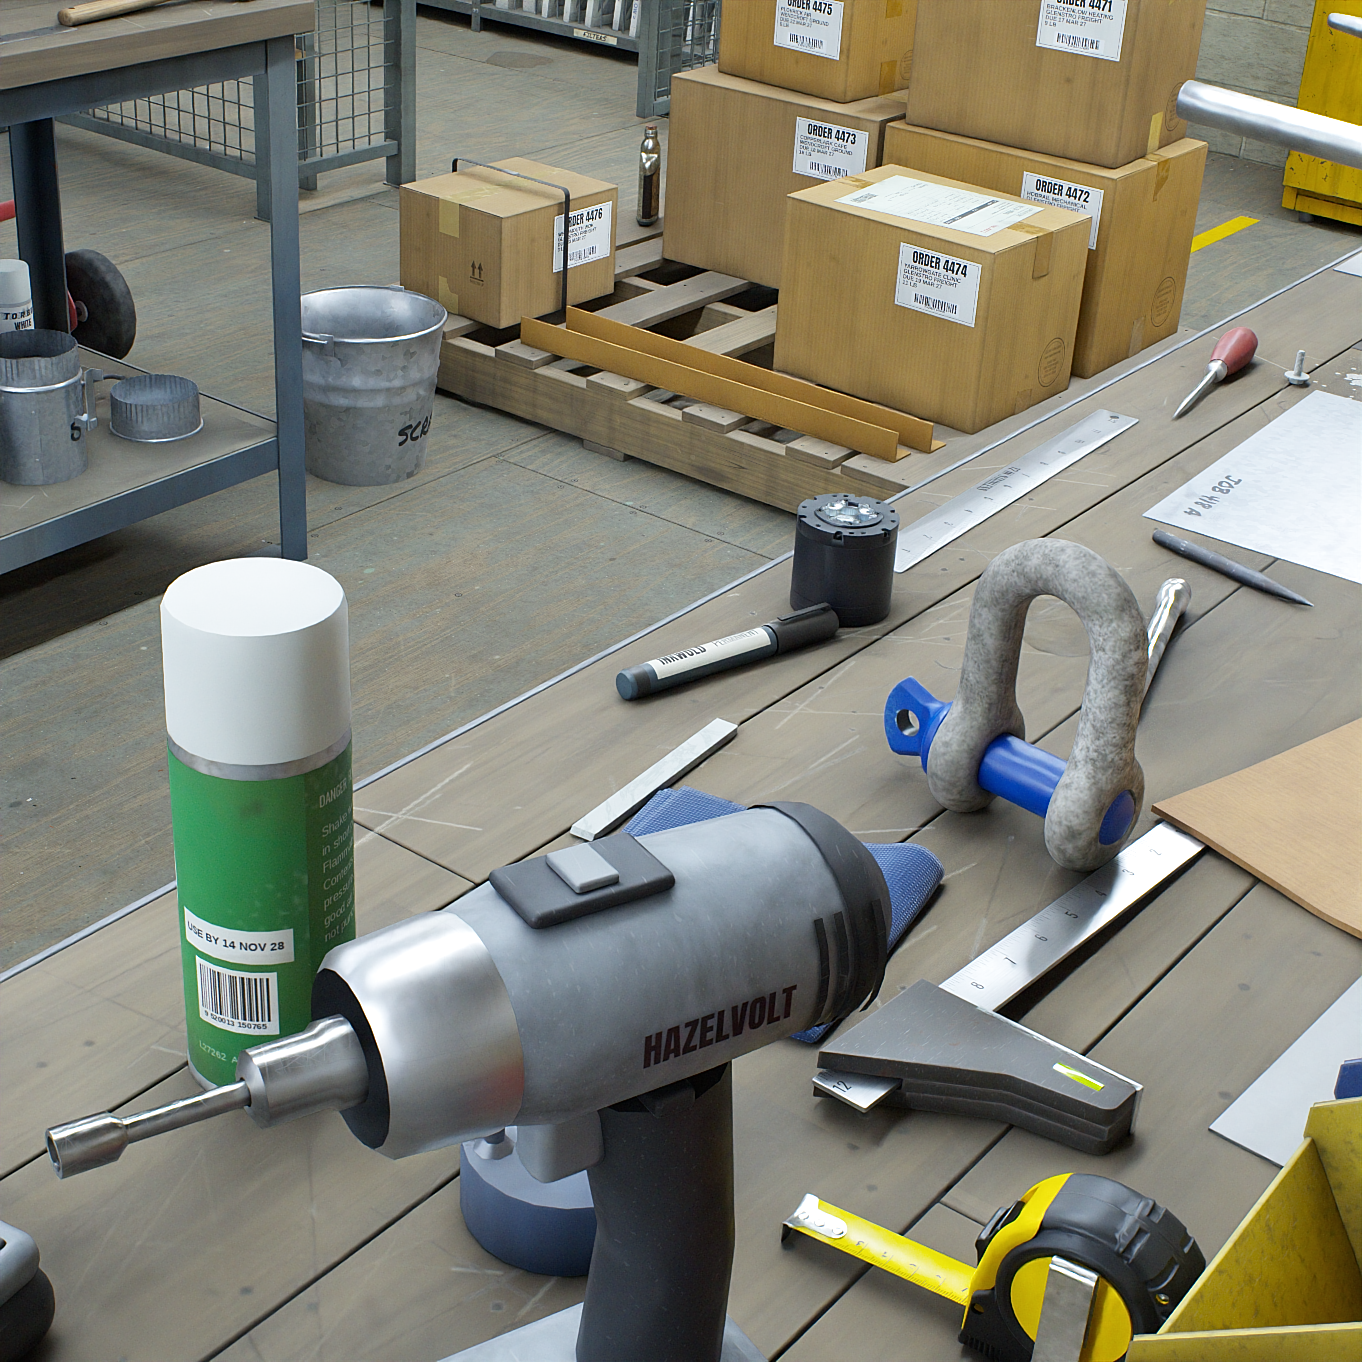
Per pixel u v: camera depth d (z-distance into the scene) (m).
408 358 3.386
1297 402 1.539
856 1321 0.729
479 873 0.955
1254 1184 0.801
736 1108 0.824
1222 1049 0.872
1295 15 5.431
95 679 2.880
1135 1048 0.870
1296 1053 0.870
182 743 0.746
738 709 1.098
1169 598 1.205
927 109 3.776
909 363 3.511
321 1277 0.737
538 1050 0.501
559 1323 0.629
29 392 2.853
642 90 5.529
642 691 1.096
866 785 1.040
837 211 3.501
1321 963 0.929
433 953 0.501
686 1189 0.564
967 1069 0.815
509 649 3.020
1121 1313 0.676
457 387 3.810
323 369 3.374
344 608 0.745
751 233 4.069
